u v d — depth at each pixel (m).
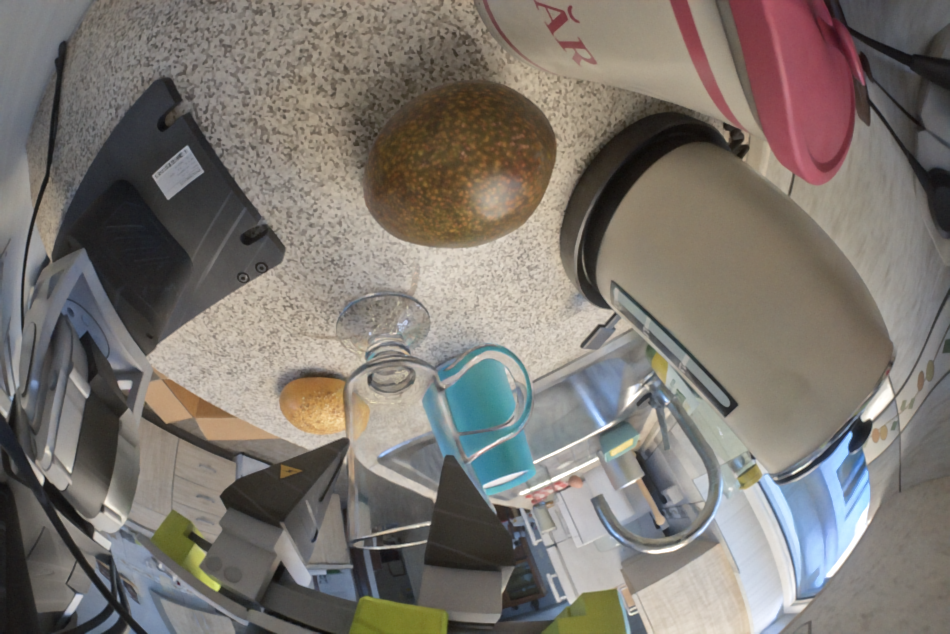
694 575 0.559
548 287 0.261
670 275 0.151
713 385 0.136
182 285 0.130
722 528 0.588
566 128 0.169
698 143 0.158
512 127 0.095
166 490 1.080
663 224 0.153
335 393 0.240
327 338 0.225
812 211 0.177
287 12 0.088
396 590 4.072
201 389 0.219
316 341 0.225
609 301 0.219
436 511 0.091
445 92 0.098
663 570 0.675
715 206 0.132
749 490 0.574
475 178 0.098
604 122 0.172
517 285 0.248
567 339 0.327
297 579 0.073
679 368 0.165
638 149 0.171
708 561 0.567
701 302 0.136
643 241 0.164
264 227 0.155
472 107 0.093
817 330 0.084
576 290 0.275
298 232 0.165
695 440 0.397
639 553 1.153
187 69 0.084
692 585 0.538
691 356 0.147
